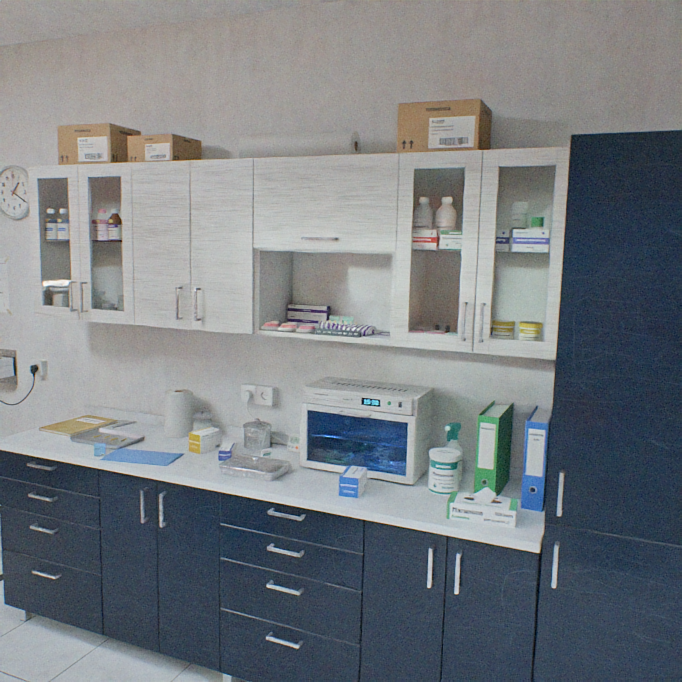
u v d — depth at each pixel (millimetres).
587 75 2442
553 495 2103
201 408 3299
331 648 2491
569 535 2098
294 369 3067
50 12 3002
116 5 2894
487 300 2351
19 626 3188
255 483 2587
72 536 2953
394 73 2723
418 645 2350
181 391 3216
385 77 2739
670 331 1917
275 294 2861
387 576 2366
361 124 2803
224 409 3246
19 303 3702
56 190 3263
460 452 2533
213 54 3040
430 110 2408
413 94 2702
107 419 3419
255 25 2941
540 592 2155
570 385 2043
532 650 2189
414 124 2436
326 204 2550
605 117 2435
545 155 2220
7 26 3212
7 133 3589
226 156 3076
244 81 2995
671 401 1937
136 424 3390
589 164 1949
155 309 2927
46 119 3471
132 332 3413
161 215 2856
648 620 2034
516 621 2198
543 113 2517
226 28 2999
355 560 2408
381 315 2847
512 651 2216
